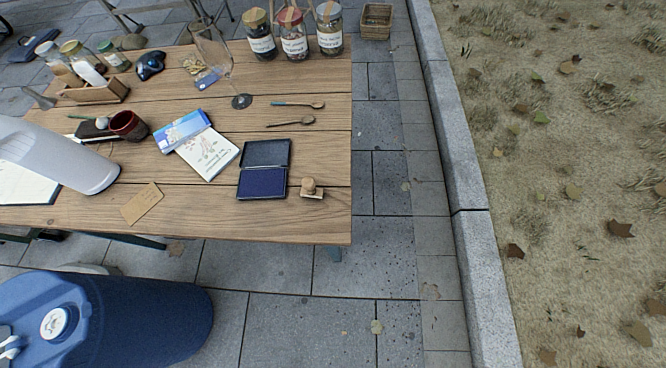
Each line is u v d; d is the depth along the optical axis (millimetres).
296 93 618
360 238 1171
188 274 1147
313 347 973
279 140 547
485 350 826
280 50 707
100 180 510
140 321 658
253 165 514
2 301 512
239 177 502
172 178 528
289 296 1073
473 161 1181
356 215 1227
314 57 678
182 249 1206
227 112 606
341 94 603
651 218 908
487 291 915
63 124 646
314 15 1891
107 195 521
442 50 1581
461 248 1045
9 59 2186
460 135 1257
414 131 1429
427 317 988
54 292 533
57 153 419
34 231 1091
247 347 988
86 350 500
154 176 535
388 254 1125
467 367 894
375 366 925
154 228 476
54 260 1226
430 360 917
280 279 1110
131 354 616
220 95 638
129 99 668
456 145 1231
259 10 599
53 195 527
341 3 2157
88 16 2552
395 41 1834
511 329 847
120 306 618
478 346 859
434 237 1141
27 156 386
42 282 527
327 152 527
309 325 1013
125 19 2413
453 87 1417
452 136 1258
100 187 516
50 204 520
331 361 945
